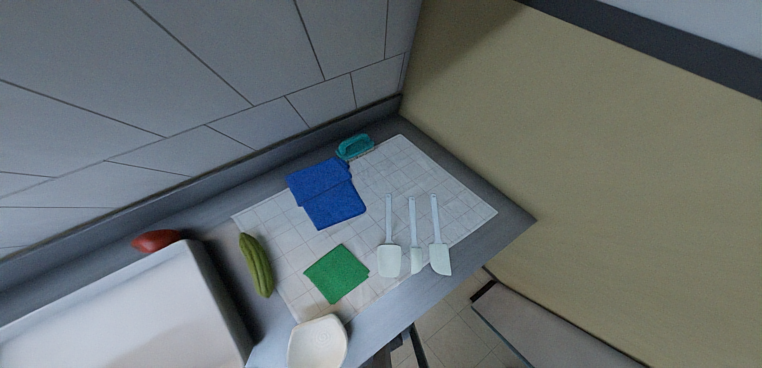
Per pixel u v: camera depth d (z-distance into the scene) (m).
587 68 0.168
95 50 0.132
